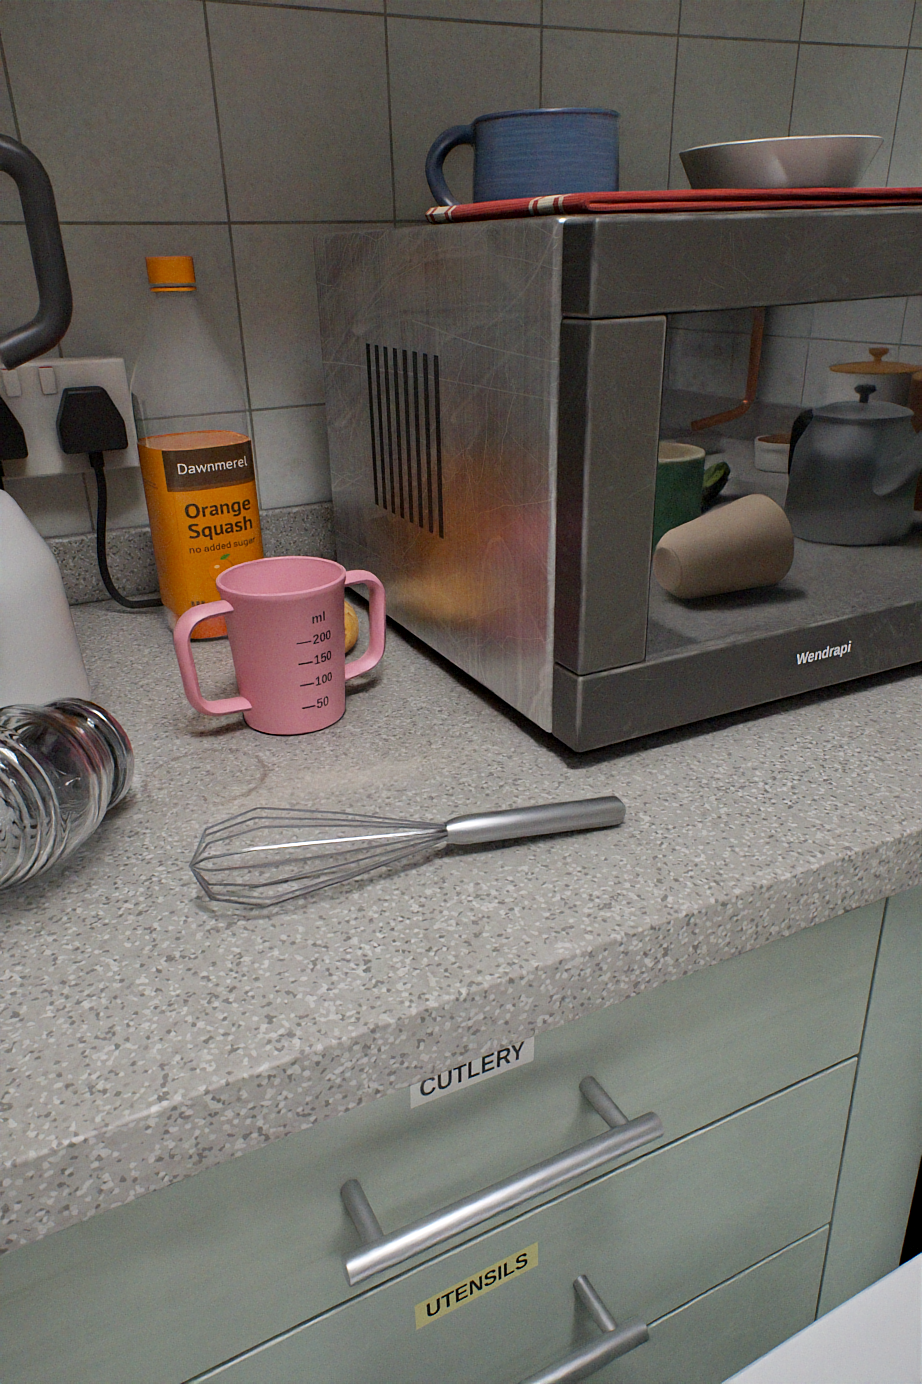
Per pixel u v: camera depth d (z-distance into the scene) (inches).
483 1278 20.36
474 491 23.79
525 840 19.84
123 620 32.60
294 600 22.73
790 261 19.79
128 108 30.19
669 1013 20.10
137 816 21.10
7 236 29.95
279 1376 18.58
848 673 25.11
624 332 18.66
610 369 18.81
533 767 22.63
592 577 20.37
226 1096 14.35
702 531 21.68
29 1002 15.93
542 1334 22.06
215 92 31.07
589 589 20.45
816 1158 24.83
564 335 19.12
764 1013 21.61
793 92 40.22
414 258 24.16
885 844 19.60
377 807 21.17
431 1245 16.66
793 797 21.14
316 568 25.24
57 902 18.36
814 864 18.87
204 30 30.38
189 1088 14.19
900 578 25.17
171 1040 15.05
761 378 20.91
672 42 37.19
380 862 18.32
